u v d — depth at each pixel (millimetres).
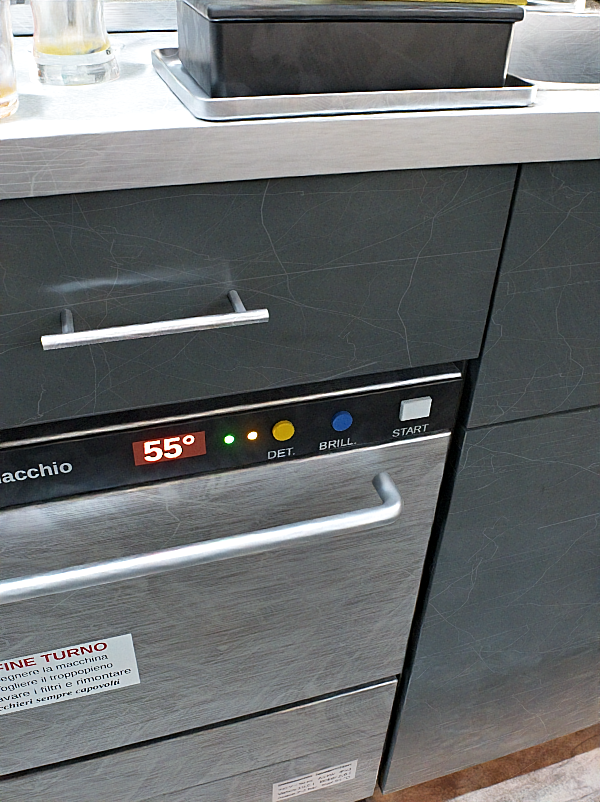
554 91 463
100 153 352
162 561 498
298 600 643
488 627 776
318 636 686
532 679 888
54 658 589
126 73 456
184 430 494
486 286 502
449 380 544
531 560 725
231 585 603
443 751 932
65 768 697
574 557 748
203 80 393
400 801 1049
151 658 628
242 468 534
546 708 955
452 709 867
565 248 503
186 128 358
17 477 473
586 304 541
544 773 1088
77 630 578
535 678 889
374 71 392
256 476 539
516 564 720
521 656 841
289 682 718
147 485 515
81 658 599
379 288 475
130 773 738
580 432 629
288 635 670
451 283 491
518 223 479
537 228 486
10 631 555
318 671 723
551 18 817
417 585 687
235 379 482
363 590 665
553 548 725
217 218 412
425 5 380
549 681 907
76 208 384
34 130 347
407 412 543
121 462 493
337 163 394
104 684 629
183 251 418
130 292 422
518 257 495
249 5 353
